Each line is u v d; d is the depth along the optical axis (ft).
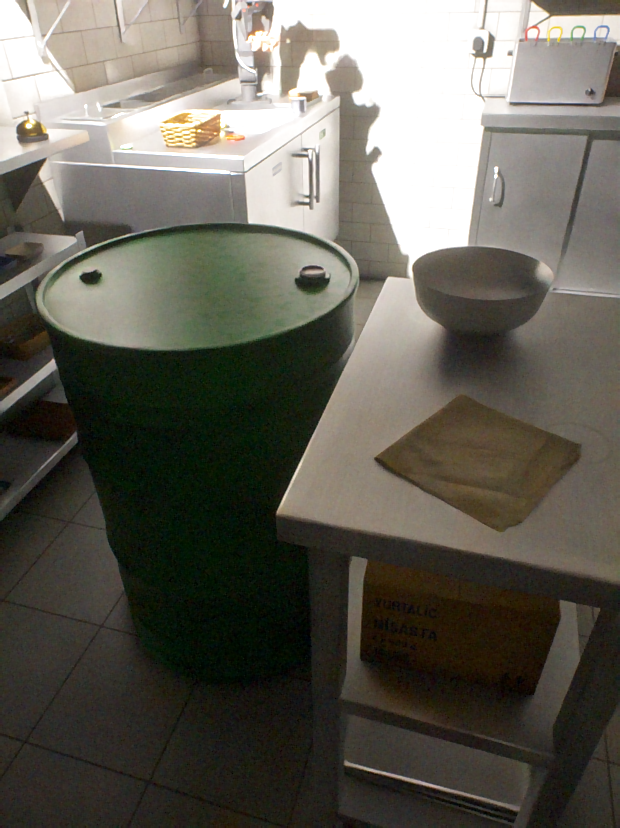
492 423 2.357
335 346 3.511
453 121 9.140
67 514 6.214
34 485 6.036
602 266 8.474
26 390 5.724
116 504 3.889
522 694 2.684
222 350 3.011
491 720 2.593
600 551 1.846
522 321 2.788
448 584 2.484
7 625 5.154
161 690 4.650
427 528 1.936
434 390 2.581
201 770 4.175
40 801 4.044
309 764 4.191
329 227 9.677
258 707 4.524
